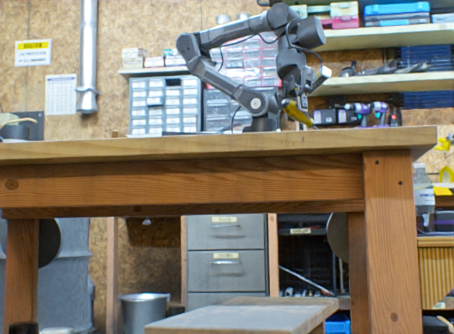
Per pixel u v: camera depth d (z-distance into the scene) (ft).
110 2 13.770
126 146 3.826
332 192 3.867
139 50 12.944
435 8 12.848
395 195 3.690
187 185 4.000
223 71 12.799
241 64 12.531
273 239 10.036
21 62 13.861
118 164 4.084
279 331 2.230
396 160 3.718
